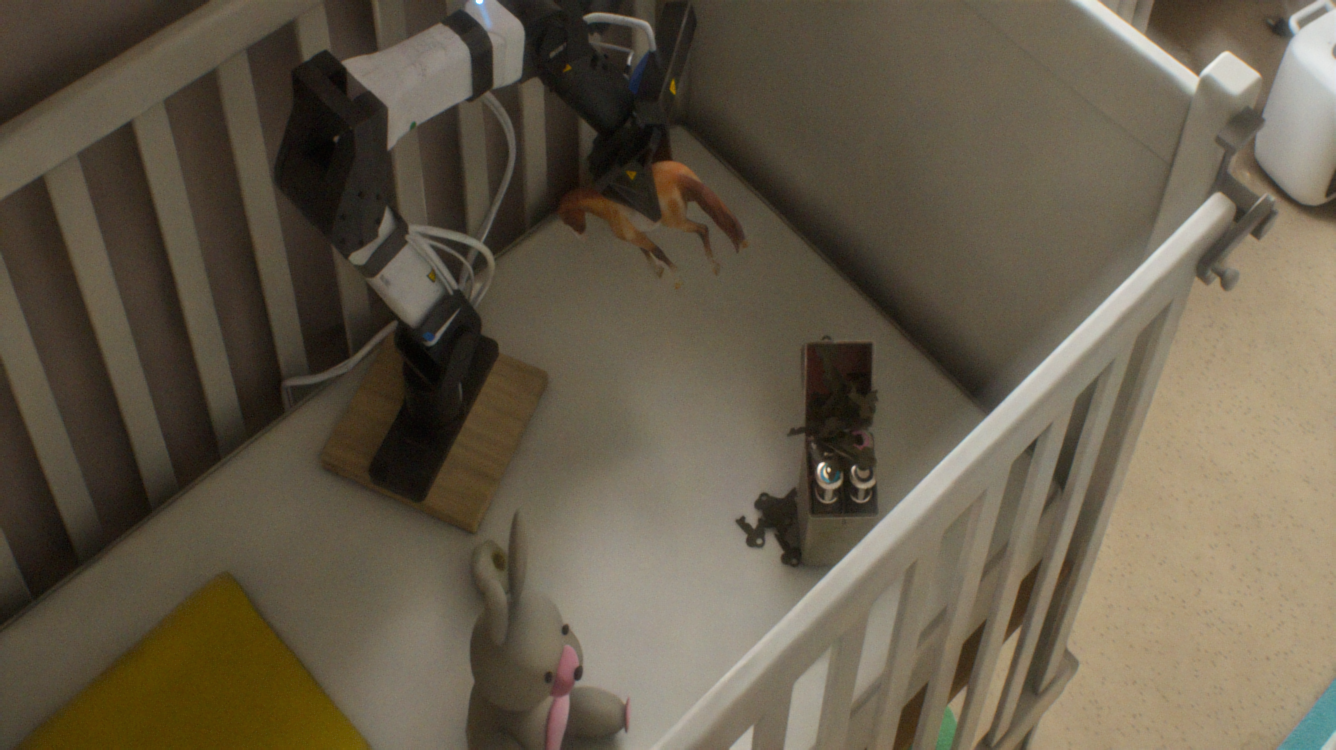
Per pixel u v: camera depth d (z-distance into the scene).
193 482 1.739
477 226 1.935
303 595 1.662
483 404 1.781
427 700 1.601
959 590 1.396
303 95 1.424
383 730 1.581
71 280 1.584
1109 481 1.592
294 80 1.420
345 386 1.810
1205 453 2.481
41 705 1.585
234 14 1.488
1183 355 2.586
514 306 1.881
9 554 1.645
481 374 1.791
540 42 1.531
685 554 1.703
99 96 1.424
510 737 1.463
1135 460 2.470
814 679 1.626
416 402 1.716
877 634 1.657
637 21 1.538
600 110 1.626
